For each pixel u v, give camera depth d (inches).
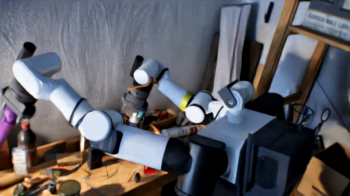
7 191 48.46
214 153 29.37
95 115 30.30
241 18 73.87
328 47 65.09
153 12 62.87
